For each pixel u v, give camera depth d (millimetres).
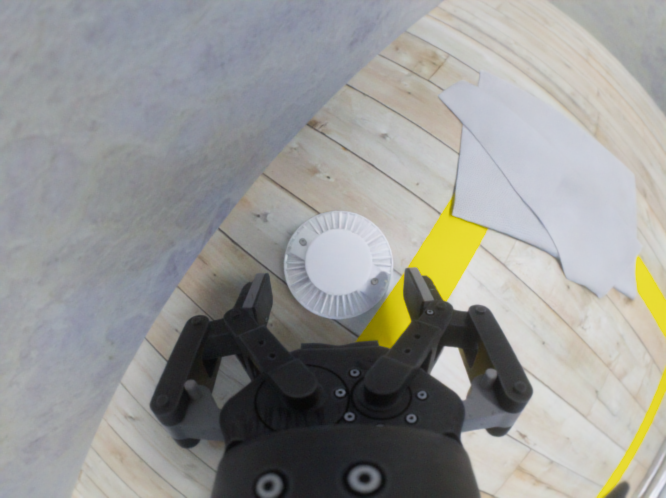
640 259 208
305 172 226
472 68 244
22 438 85
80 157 79
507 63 247
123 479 181
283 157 228
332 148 229
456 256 213
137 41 68
